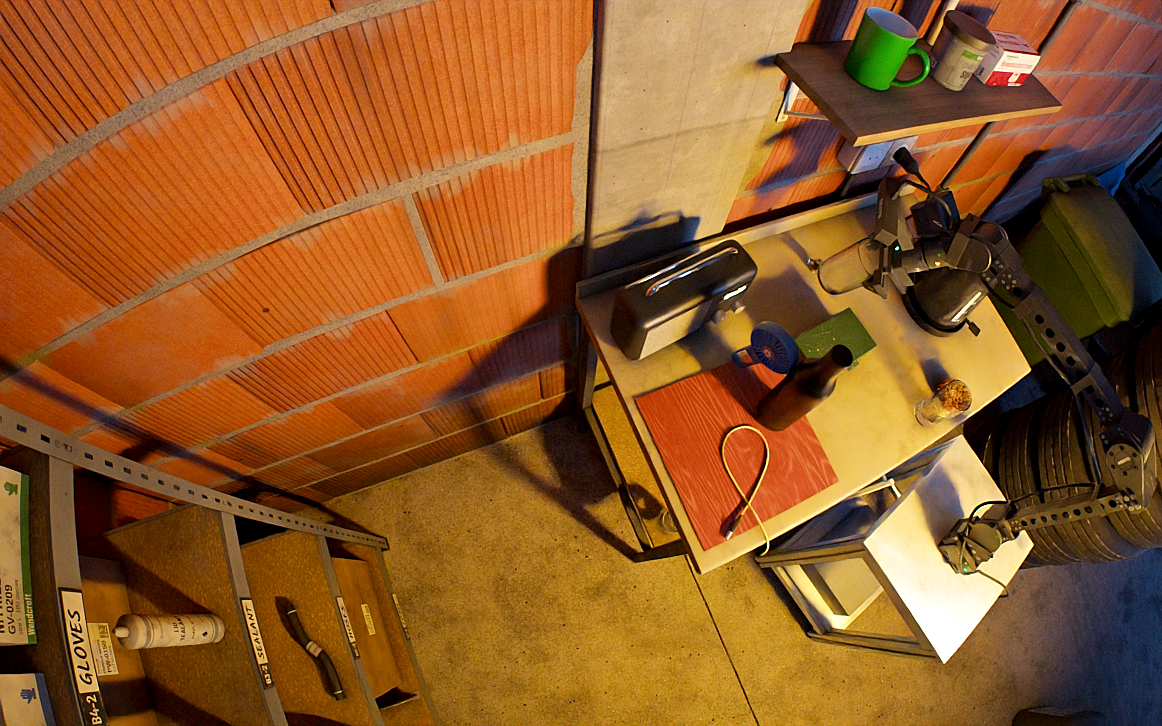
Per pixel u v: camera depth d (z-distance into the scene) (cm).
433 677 143.5
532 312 105.4
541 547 162.1
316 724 92.0
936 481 98.8
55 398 62.3
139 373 68.8
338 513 165.4
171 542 71.8
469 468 173.0
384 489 169.4
